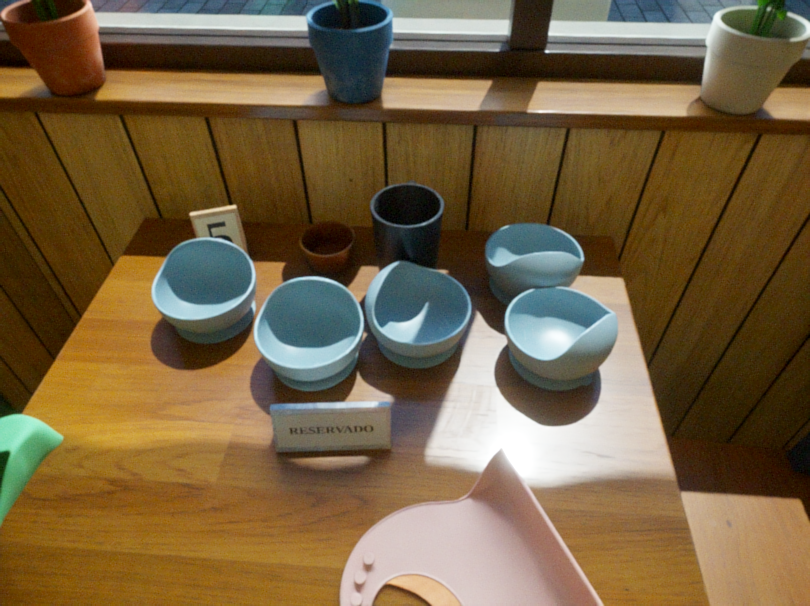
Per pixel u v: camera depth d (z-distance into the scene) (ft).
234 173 2.798
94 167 2.836
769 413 3.876
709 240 2.877
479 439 1.981
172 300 2.331
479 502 1.818
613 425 2.014
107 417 2.057
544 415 2.045
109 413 2.069
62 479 1.894
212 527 1.778
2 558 1.720
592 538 1.744
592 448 1.953
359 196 2.840
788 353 3.428
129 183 2.890
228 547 1.736
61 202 3.015
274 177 2.797
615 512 1.799
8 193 2.998
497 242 2.496
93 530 1.775
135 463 1.931
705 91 2.345
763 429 4.016
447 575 1.667
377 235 2.272
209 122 2.612
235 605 1.624
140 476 1.898
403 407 2.074
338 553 1.720
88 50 2.396
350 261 2.575
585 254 2.636
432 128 2.543
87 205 3.015
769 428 4.002
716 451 2.966
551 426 2.014
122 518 1.801
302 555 1.717
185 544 1.743
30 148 2.784
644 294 3.170
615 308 2.400
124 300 2.461
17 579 1.678
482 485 1.835
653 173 2.621
